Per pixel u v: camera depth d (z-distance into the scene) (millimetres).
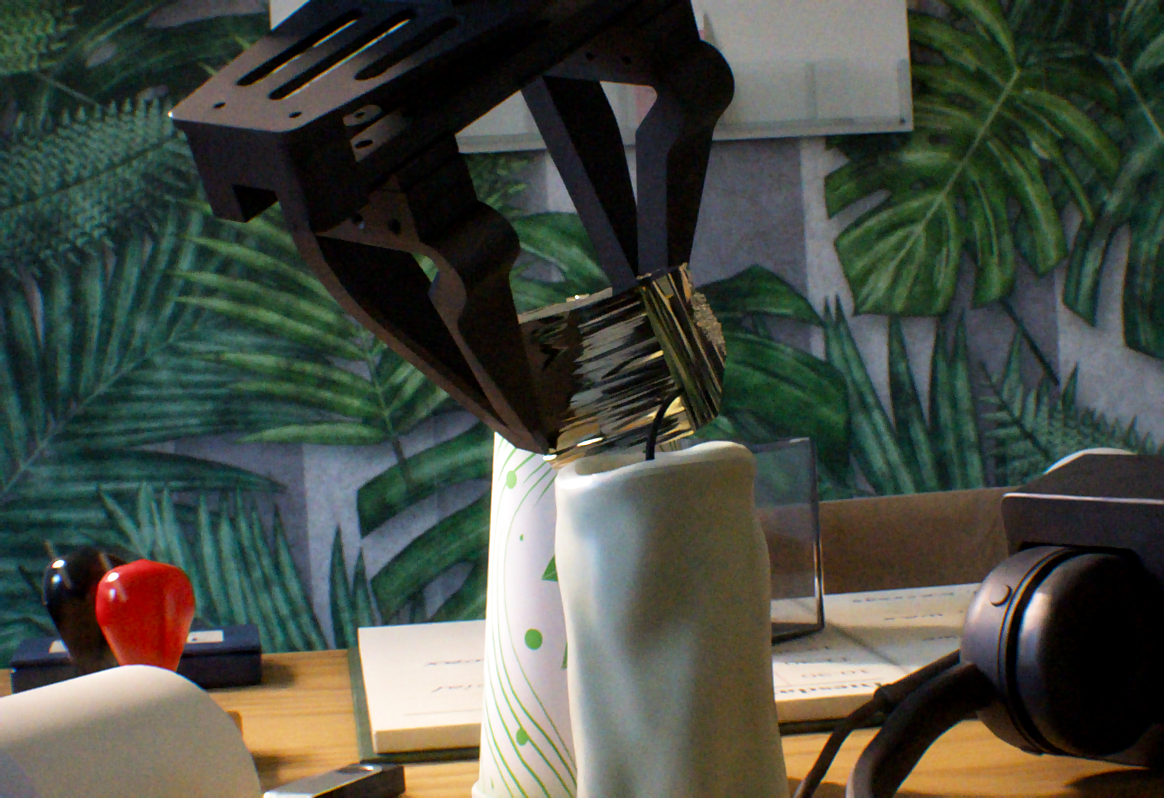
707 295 2029
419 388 2010
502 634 701
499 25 524
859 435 2043
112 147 1982
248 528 2000
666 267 593
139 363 1988
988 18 2044
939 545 1233
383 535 2010
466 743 789
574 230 2017
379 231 539
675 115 581
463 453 2014
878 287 2041
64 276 1981
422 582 2014
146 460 1991
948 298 2047
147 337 1988
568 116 609
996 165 2048
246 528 2000
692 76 582
